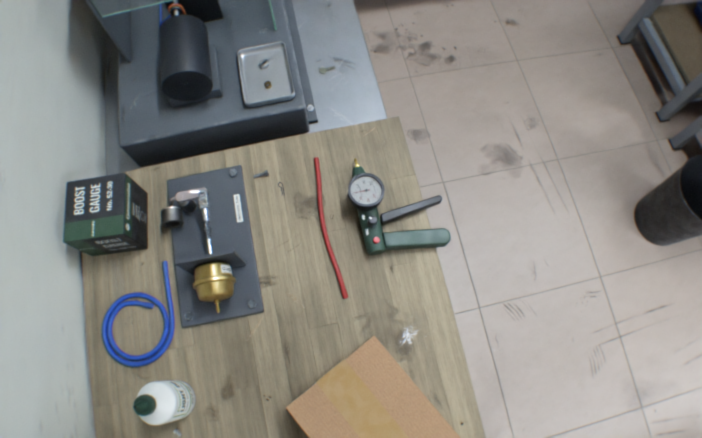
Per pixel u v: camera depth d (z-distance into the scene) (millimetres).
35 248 645
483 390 1533
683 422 1481
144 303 729
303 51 1010
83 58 919
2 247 570
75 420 646
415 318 730
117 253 765
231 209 778
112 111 967
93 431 686
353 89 977
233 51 892
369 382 595
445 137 1832
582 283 1645
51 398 603
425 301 738
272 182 803
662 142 1829
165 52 771
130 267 757
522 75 1928
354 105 965
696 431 1470
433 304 736
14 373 540
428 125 1849
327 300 739
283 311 734
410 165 812
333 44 1015
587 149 1817
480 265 1670
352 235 773
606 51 1975
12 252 589
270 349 716
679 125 1856
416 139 1830
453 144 1823
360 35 1023
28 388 560
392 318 730
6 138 618
